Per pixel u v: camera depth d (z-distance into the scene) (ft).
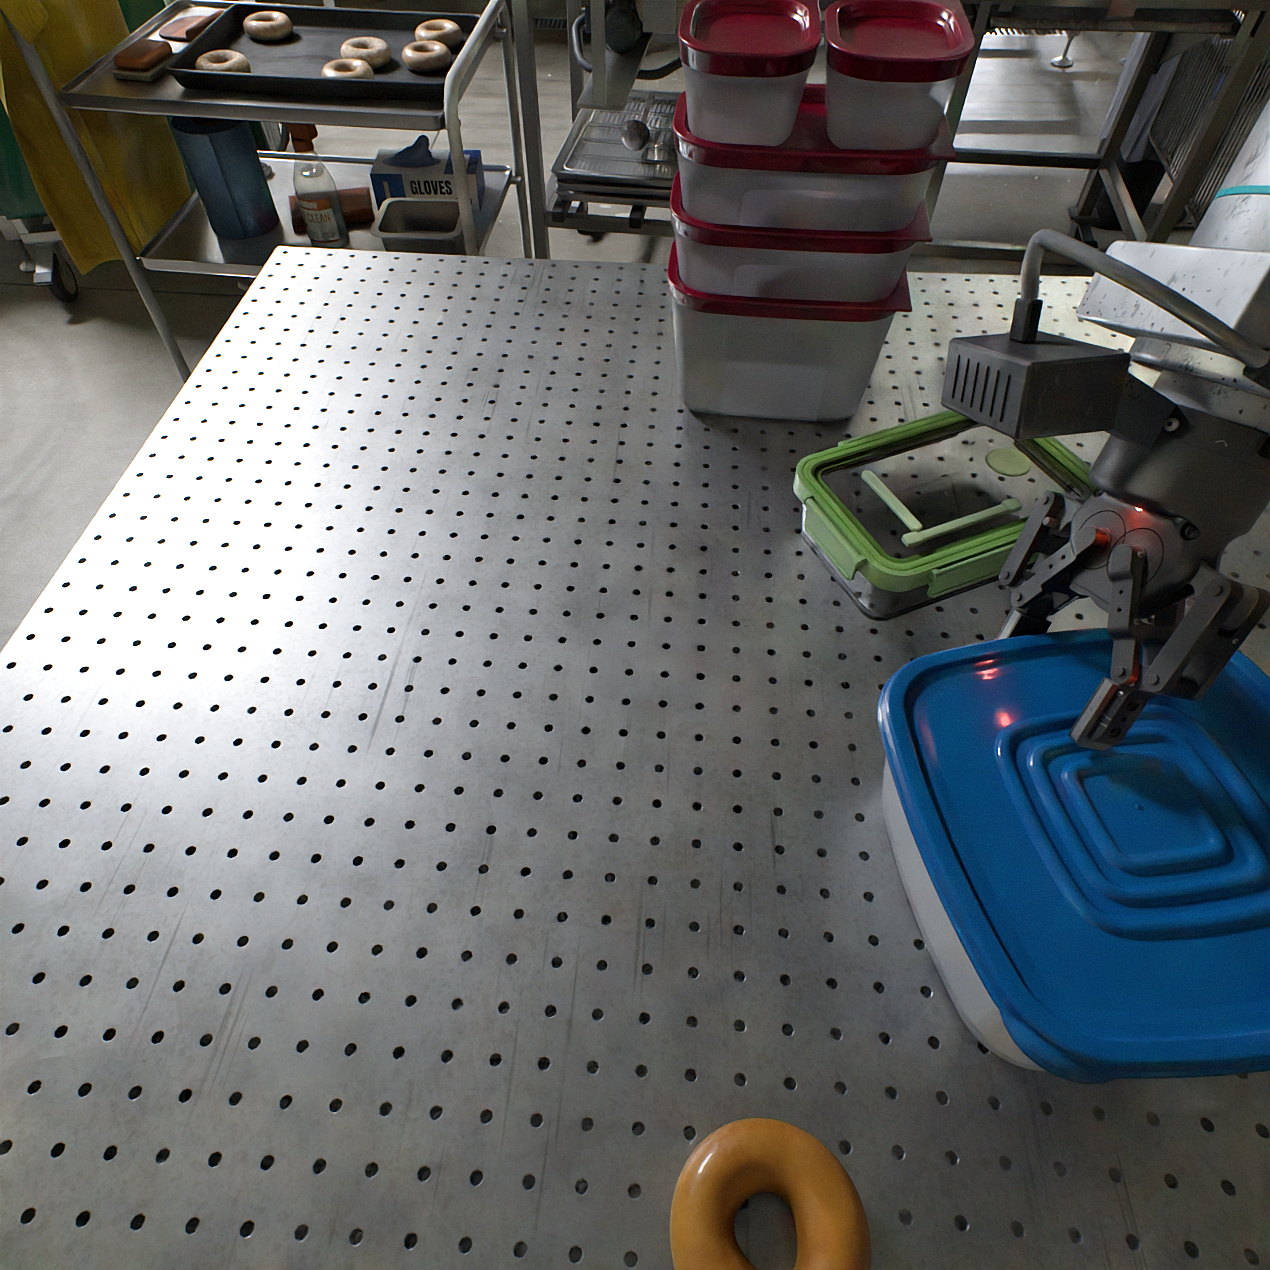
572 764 1.817
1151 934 1.275
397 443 2.493
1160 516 1.365
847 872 1.668
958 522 1.957
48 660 1.989
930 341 2.832
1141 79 7.461
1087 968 1.249
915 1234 1.311
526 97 6.606
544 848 1.697
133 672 1.968
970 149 8.101
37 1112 1.413
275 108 4.776
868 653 2.009
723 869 1.670
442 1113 1.407
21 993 1.528
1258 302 1.110
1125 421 1.285
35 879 1.659
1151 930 1.275
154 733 1.865
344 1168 1.361
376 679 1.957
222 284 8.330
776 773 1.813
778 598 2.117
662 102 8.074
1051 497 1.599
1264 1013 1.212
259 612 2.083
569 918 1.608
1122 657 1.385
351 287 3.033
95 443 6.808
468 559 2.199
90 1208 1.333
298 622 2.063
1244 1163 1.376
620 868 1.671
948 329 2.877
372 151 10.240
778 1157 1.291
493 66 11.975
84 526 6.220
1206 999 1.225
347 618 2.072
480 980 1.538
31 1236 1.313
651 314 2.935
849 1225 1.238
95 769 1.809
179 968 1.553
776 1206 1.331
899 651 2.013
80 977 1.544
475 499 2.343
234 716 1.893
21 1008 1.513
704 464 2.443
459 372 2.717
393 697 1.925
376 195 6.008
